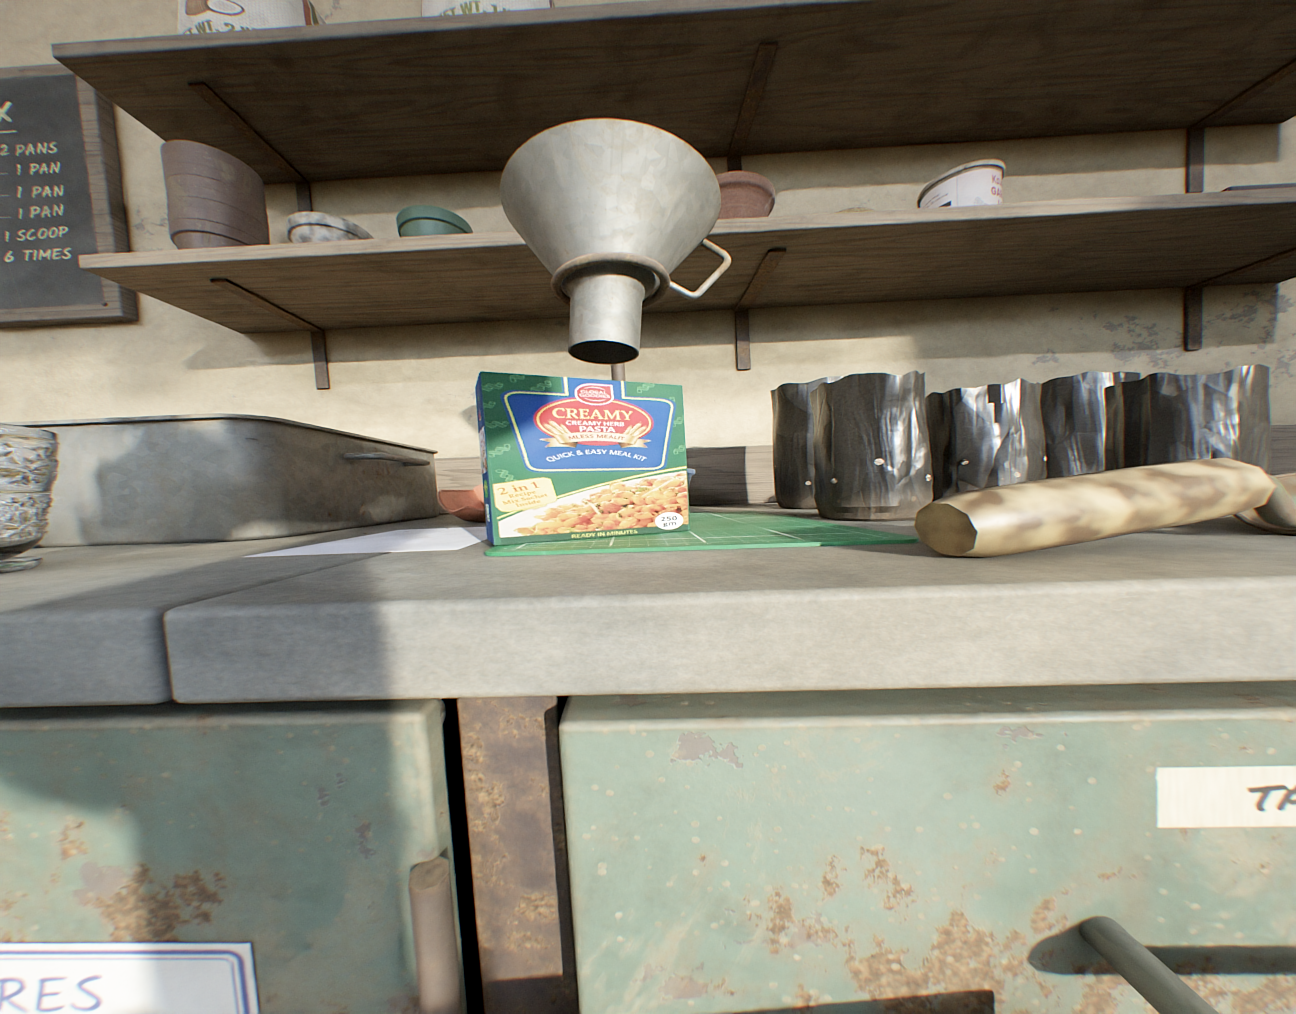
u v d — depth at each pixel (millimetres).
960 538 158
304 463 407
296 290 662
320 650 127
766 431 806
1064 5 548
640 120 695
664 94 651
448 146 733
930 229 562
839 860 130
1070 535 153
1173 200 535
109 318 810
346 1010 138
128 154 813
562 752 131
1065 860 128
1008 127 735
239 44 559
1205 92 681
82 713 141
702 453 783
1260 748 124
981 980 131
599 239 356
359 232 659
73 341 836
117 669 129
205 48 562
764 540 224
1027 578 128
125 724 135
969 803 128
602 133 312
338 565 212
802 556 182
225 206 646
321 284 647
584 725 131
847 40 581
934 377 792
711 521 367
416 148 735
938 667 122
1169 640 119
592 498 264
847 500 338
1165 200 535
